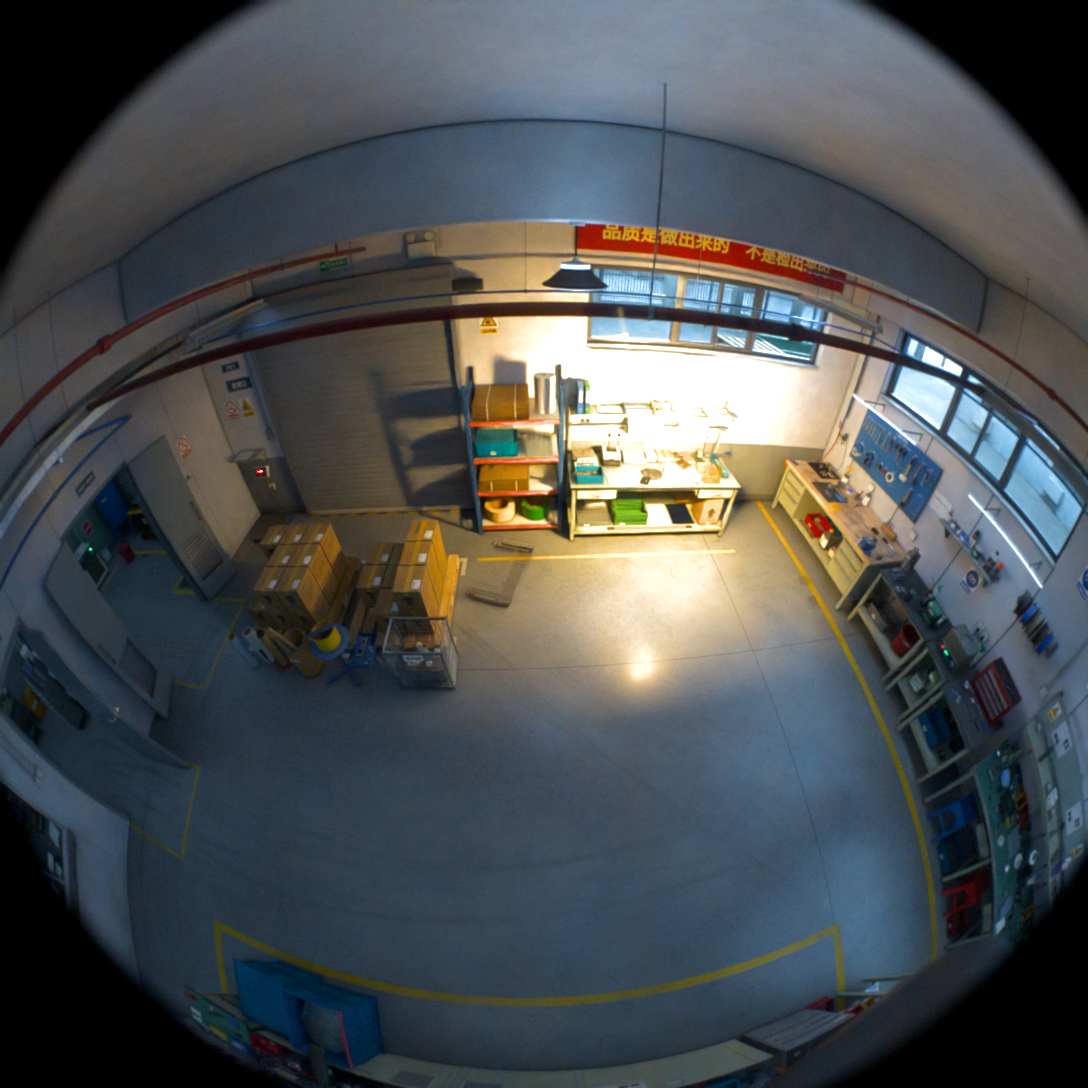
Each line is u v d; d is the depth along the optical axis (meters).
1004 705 1.796
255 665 3.270
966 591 2.687
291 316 3.274
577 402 4.238
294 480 4.739
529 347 4.009
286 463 4.644
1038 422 1.679
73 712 1.966
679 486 4.373
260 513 5.132
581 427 4.693
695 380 4.340
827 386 4.371
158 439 2.839
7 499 0.546
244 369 3.711
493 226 3.138
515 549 4.687
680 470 4.628
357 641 3.217
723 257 3.374
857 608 3.767
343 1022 0.771
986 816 1.355
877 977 0.915
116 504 4.148
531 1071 0.876
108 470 2.261
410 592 3.222
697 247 3.309
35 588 1.214
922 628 2.826
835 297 3.578
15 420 0.281
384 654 2.950
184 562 3.426
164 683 2.805
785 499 5.106
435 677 3.224
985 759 1.738
